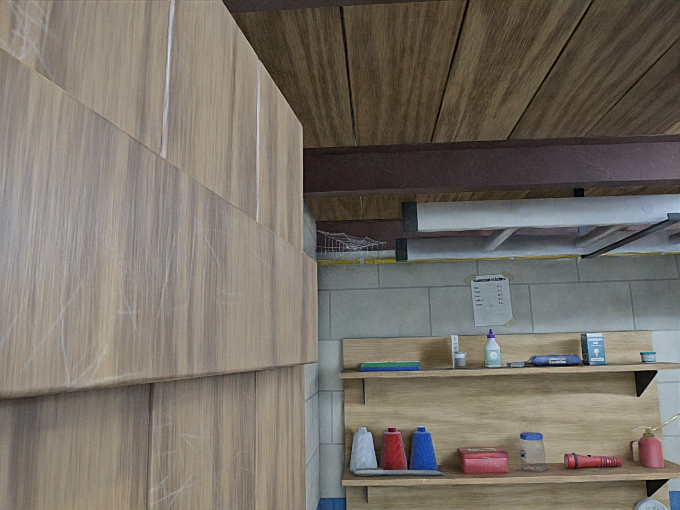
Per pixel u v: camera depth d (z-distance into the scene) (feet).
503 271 6.567
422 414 6.247
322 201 5.768
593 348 5.881
